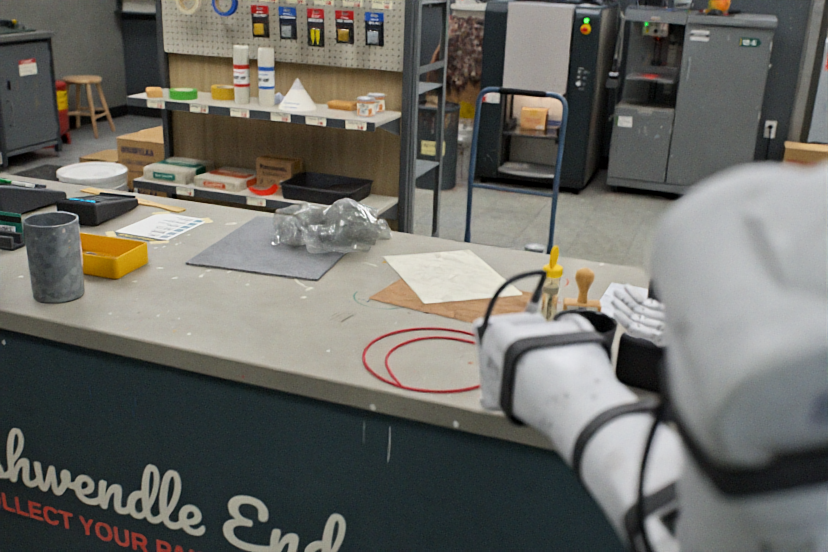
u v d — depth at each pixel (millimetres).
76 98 7014
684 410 409
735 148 5470
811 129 7743
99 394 1362
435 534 1220
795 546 410
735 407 347
